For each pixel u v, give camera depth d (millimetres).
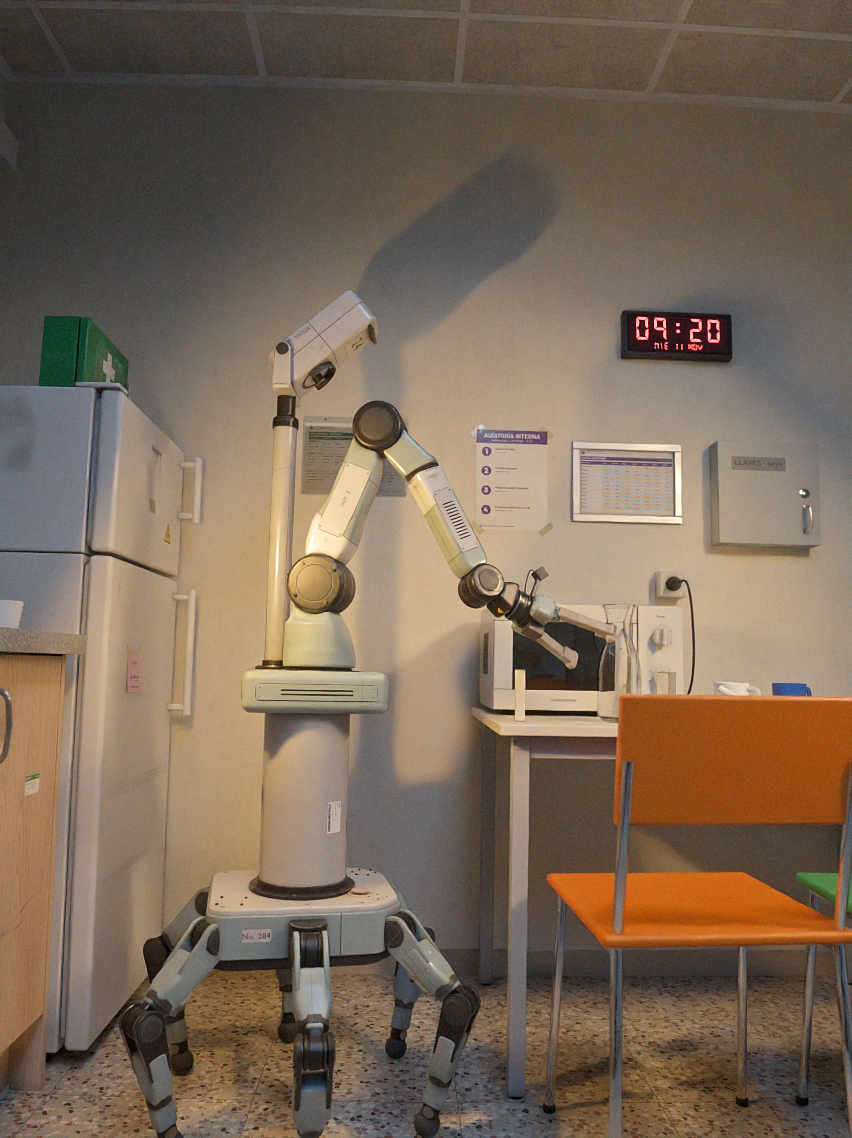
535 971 2322
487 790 2292
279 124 2567
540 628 1664
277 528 1836
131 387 2469
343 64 2504
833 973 2342
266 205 2538
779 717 1271
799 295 2555
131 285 2501
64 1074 1687
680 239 2563
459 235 2545
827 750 1279
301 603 1657
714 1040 1918
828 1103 1629
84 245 2510
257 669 1696
